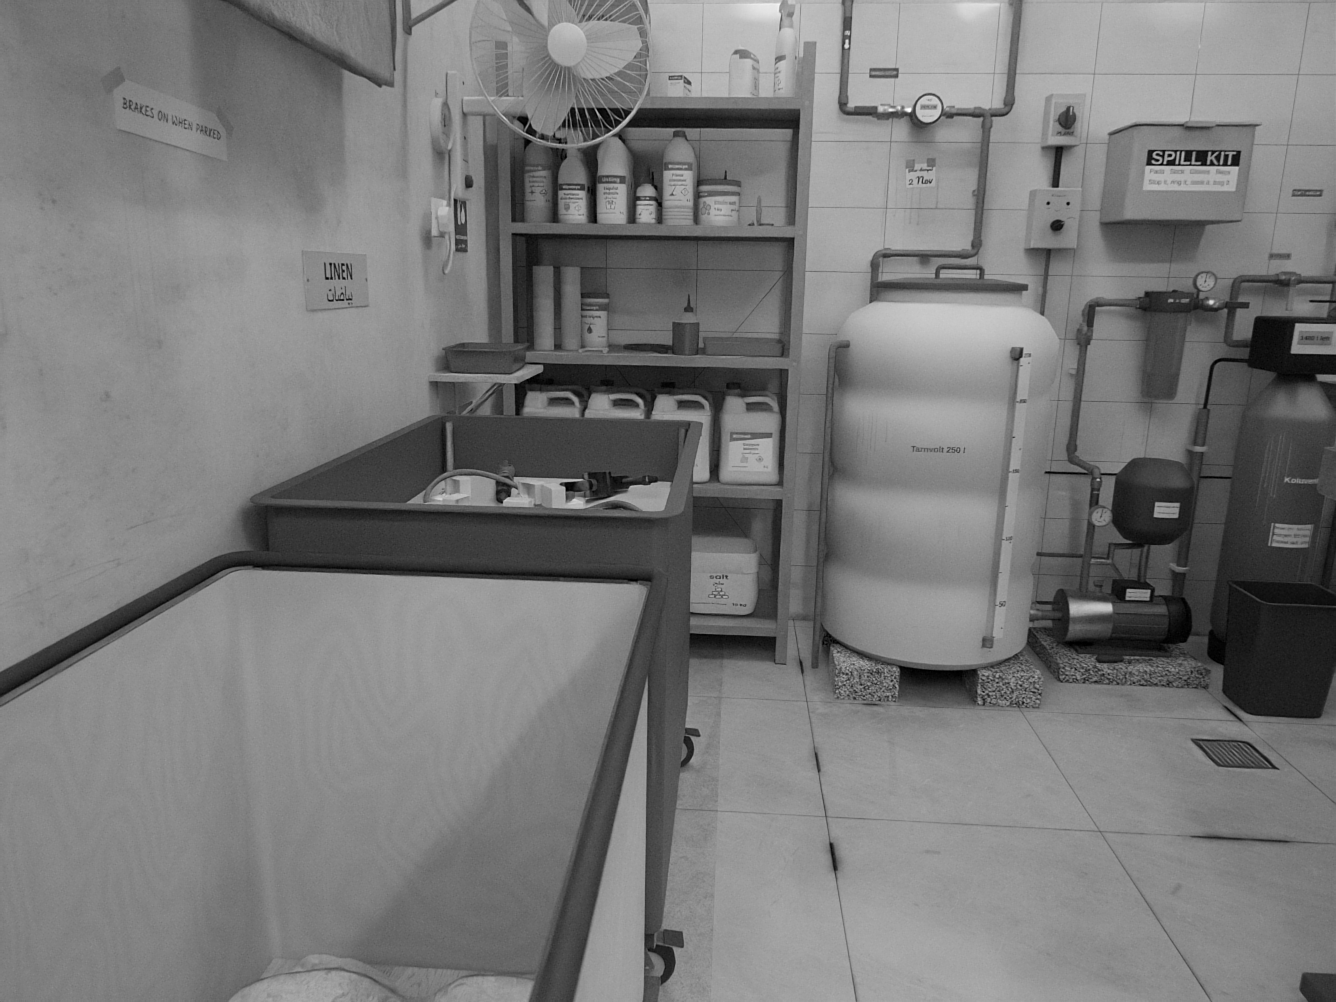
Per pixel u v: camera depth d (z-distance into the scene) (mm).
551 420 2220
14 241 964
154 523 1215
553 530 1368
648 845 1474
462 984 1200
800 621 3357
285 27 1063
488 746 1336
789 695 2760
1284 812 2190
